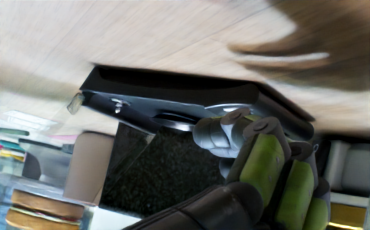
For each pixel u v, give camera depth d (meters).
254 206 0.202
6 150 1.955
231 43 0.252
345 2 0.181
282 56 0.253
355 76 0.255
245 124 0.243
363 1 0.177
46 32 0.308
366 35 0.204
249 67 0.283
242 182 0.208
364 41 0.211
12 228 6.821
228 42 0.252
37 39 0.329
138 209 0.515
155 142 0.523
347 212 0.354
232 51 0.264
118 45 0.300
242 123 0.245
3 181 1.296
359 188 0.375
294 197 0.227
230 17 0.221
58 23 0.285
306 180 0.237
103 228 0.906
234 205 0.198
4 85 0.541
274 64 0.268
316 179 0.252
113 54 0.322
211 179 0.504
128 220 0.810
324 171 0.393
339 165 0.387
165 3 0.222
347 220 0.353
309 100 0.319
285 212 0.220
